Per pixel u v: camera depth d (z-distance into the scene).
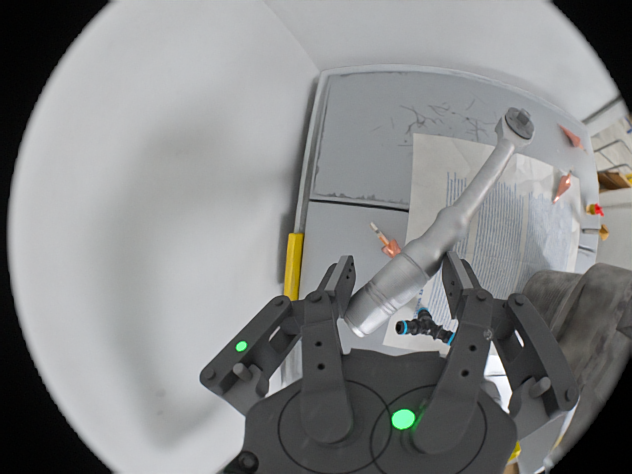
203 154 0.165
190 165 0.153
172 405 0.112
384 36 0.198
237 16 0.105
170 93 0.099
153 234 0.126
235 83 0.167
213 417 0.173
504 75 0.164
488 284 0.185
